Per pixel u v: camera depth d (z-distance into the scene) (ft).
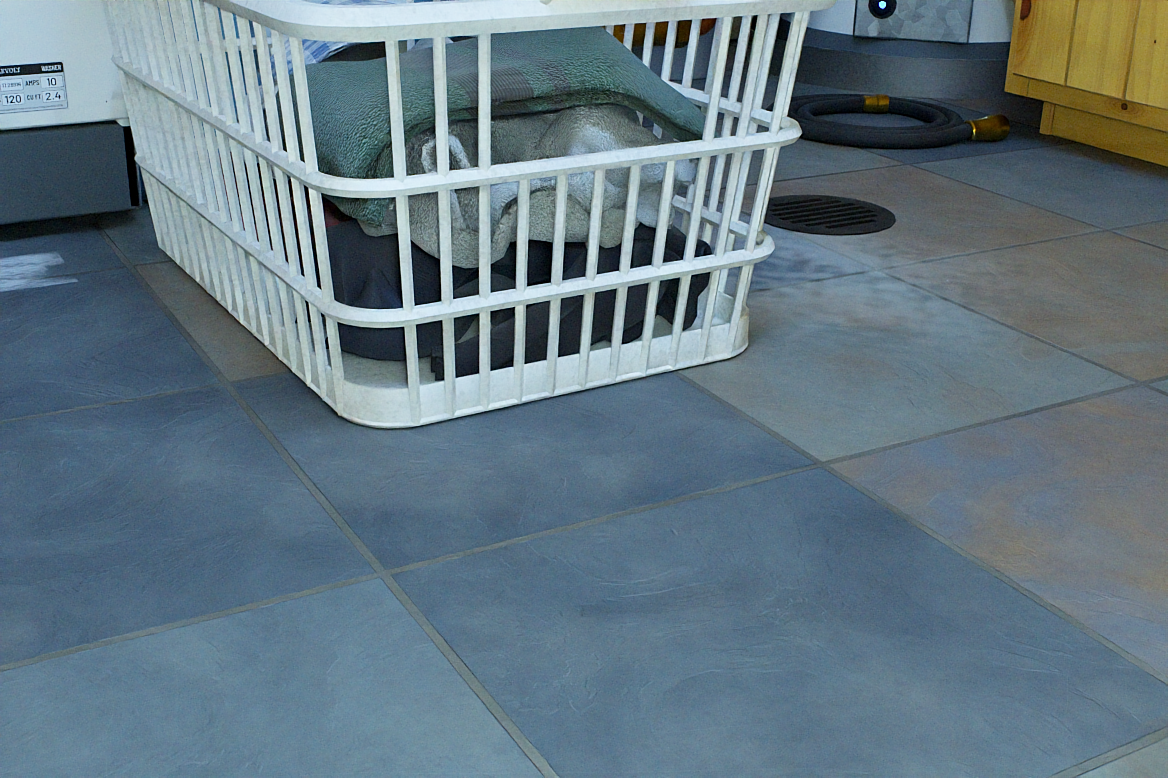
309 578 2.529
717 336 3.510
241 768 2.032
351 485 2.871
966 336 3.750
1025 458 3.055
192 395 3.279
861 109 6.389
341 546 2.638
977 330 3.794
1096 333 3.793
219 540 2.649
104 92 4.305
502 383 3.217
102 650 2.302
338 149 3.074
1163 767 2.075
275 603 2.448
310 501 2.803
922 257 4.395
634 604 2.471
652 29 3.911
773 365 3.528
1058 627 2.427
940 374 3.496
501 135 3.503
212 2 3.062
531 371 3.248
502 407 3.240
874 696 2.230
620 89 3.241
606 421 3.191
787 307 3.934
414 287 3.381
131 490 2.830
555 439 3.097
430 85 3.092
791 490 2.891
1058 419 3.254
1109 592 2.539
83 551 2.600
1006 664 2.320
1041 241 4.586
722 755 2.084
